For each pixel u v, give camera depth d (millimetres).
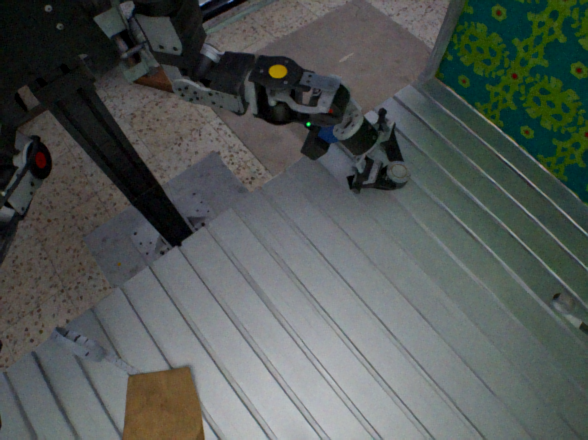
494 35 607
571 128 593
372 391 533
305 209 652
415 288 595
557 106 591
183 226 834
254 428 514
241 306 585
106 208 1541
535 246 623
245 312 581
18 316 1356
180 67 514
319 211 650
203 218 976
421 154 699
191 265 613
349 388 535
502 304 584
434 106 746
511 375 539
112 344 567
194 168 1065
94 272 1429
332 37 1938
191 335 566
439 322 573
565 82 554
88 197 1563
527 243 625
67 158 1645
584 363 542
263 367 548
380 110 647
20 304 1375
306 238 639
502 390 530
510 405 521
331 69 1840
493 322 571
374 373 555
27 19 308
